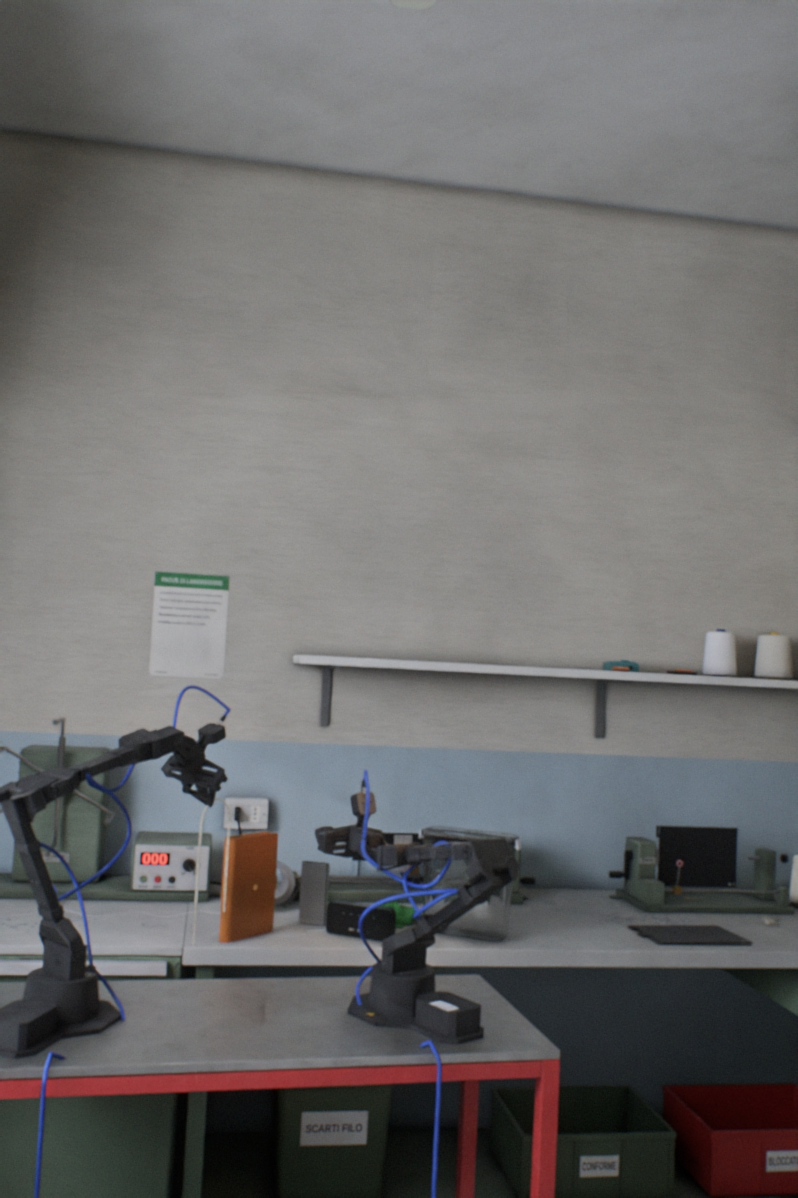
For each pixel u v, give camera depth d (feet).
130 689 9.807
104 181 10.013
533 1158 6.268
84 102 9.321
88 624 9.776
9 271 9.827
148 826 9.769
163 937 7.755
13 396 9.774
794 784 10.837
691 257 10.958
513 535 10.488
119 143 10.034
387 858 6.830
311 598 10.127
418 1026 6.456
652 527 10.731
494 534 10.456
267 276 10.221
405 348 10.408
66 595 9.758
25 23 8.193
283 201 10.285
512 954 7.914
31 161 9.912
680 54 8.166
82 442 9.854
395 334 10.399
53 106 9.415
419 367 10.421
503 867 6.262
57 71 8.846
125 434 9.922
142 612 9.861
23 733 9.632
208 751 9.893
